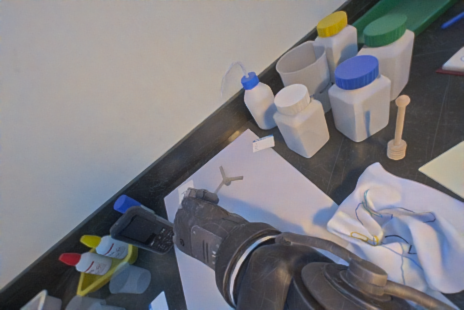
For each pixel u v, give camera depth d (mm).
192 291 320
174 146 477
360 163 305
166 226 367
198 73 421
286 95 304
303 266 115
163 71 391
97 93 366
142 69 375
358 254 238
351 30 369
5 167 367
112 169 455
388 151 282
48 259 491
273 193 352
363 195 255
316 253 130
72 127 378
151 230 352
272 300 103
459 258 169
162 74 393
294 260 115
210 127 481
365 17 470
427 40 377
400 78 316
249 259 130
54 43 308
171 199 488
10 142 351
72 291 474
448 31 365
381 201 249
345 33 370
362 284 88
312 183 327
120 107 394
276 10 418
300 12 441
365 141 322
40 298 449
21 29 286
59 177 416
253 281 112
